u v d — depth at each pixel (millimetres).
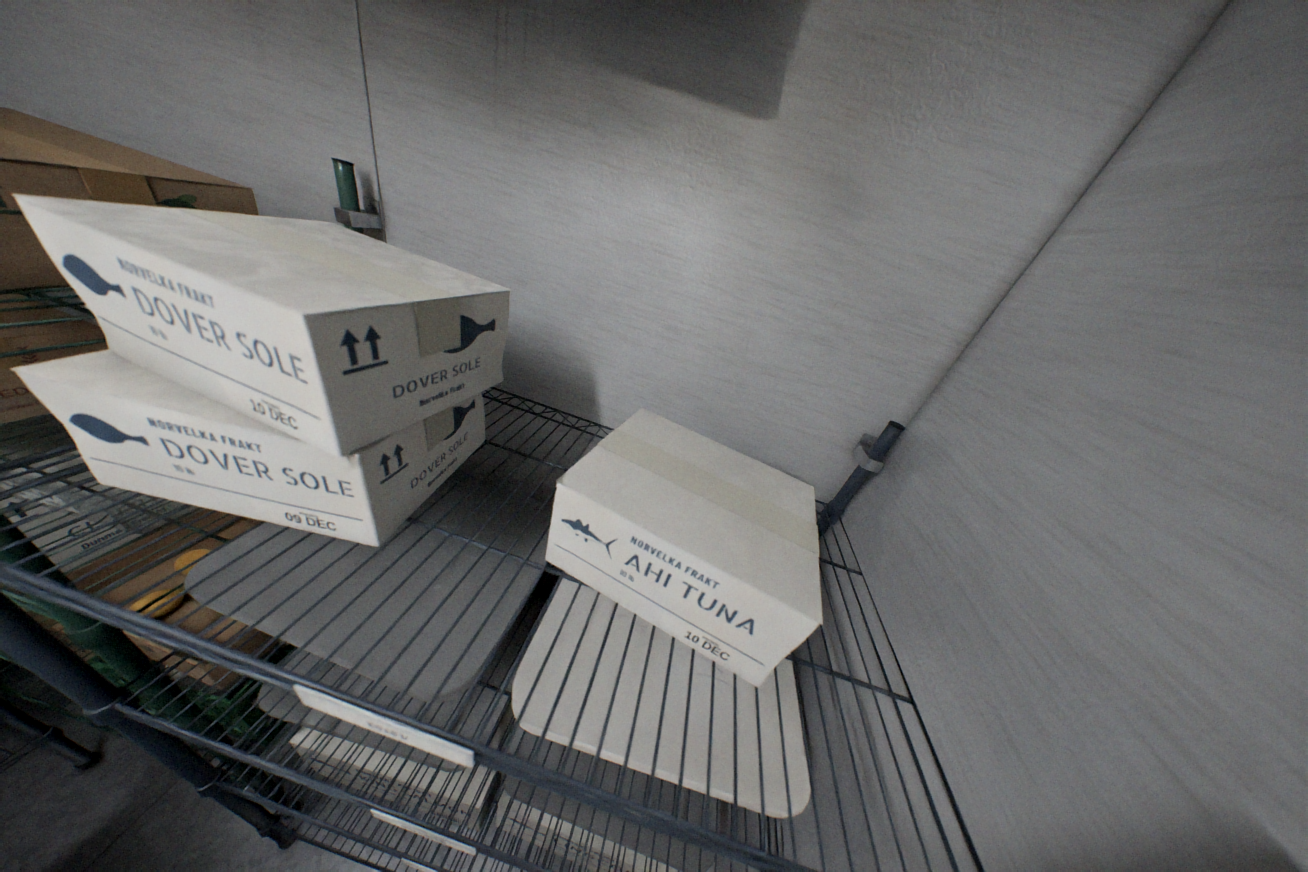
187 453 300
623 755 429
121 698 450
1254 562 223
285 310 224
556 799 611
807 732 582
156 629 258
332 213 616
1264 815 193
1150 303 322
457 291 344
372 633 465
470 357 380
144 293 257
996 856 297
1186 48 360
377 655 444
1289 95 279
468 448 484
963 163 433
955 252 476
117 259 249
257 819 740
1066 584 313
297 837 781
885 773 421
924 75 404
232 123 575
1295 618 204
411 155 547
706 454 450
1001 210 447
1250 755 203
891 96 417
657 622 359
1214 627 230
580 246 564
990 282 485
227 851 841
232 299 234
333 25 487
